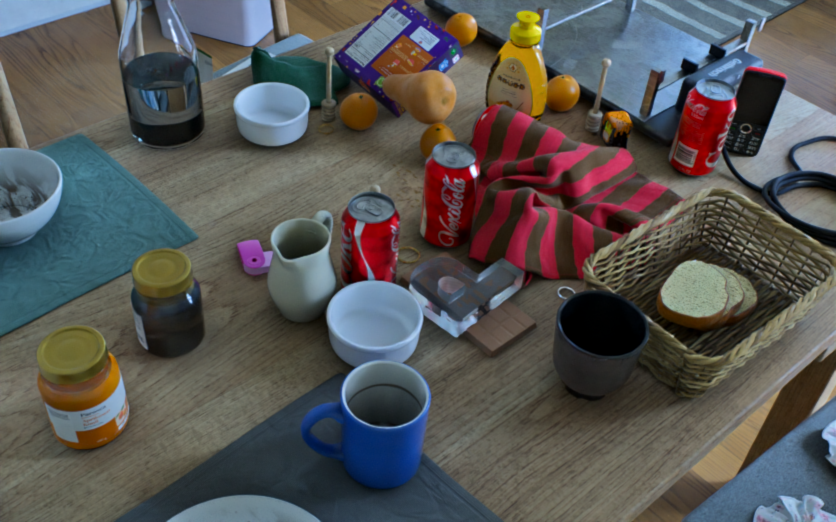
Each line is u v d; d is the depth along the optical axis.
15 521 0.820
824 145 1.306
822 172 1.224
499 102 1.271
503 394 0.952
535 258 1.079
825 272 1.025
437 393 0.948
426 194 1.065
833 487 1.239
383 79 1.287
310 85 1.322
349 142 1.253
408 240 1.116
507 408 0.939
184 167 1.196
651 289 1.066
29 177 1.108
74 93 2.626
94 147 1.213
